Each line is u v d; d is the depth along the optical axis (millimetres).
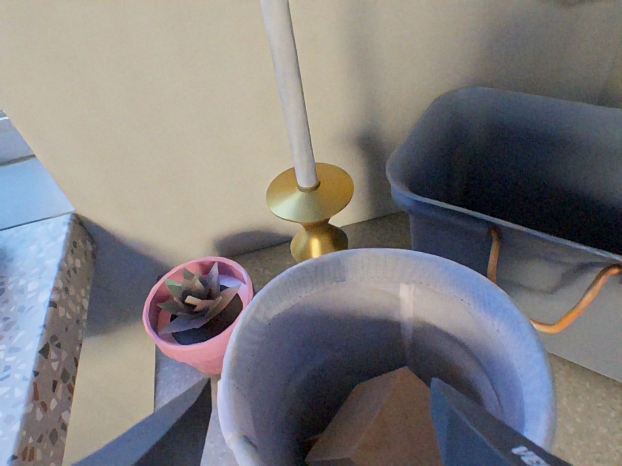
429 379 248
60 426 270
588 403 294
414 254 182
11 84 288
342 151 383
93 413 600
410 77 347
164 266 434
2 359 270
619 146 283
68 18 269
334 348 248
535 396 137
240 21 291
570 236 341
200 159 358
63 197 381
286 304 187
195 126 337
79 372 527
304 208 234
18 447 231
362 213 442
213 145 352
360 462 174
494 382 185
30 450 238
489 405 192
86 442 653
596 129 288
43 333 281
